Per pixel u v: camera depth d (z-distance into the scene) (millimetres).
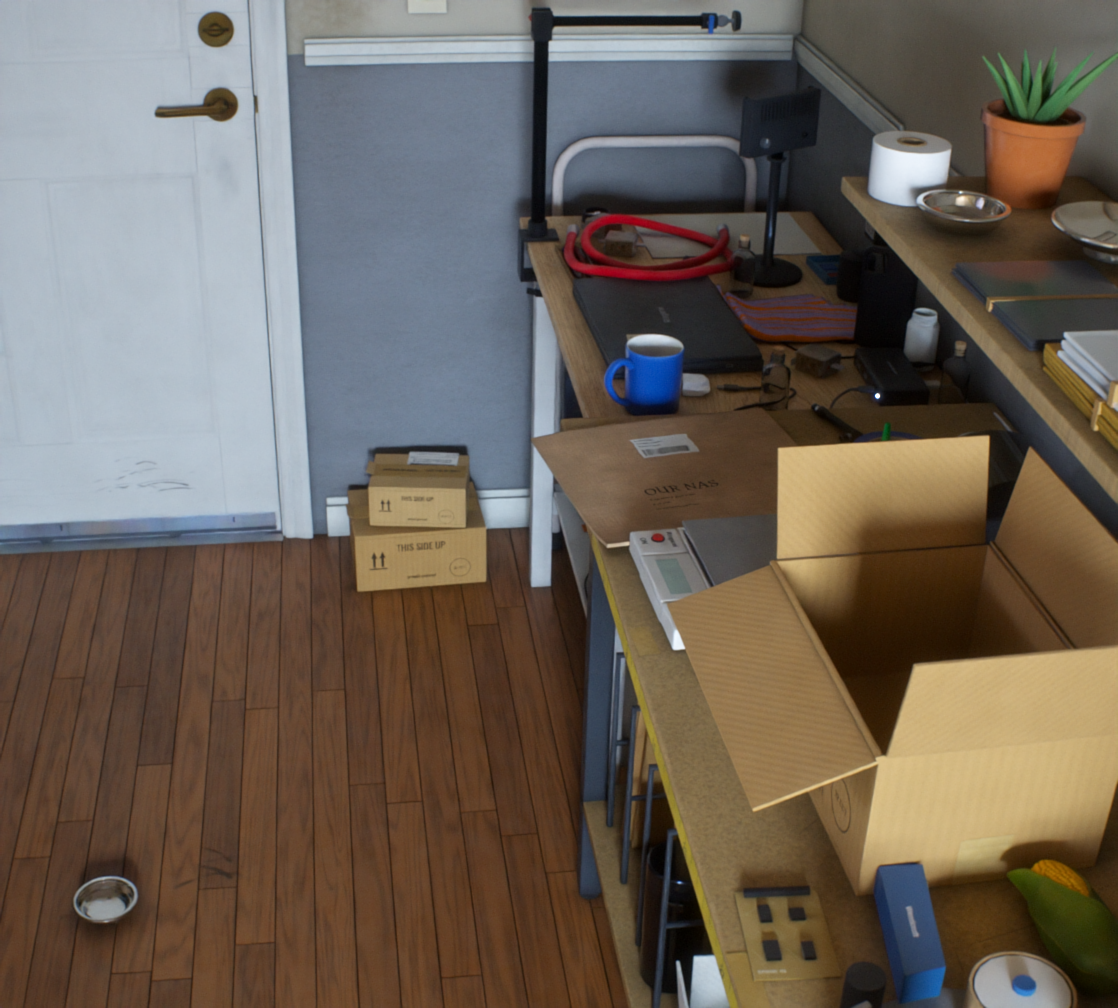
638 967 2059
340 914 2405
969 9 2180
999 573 1519
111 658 2967
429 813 2615
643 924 2000
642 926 2009
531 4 2888
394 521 3160
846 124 2747
